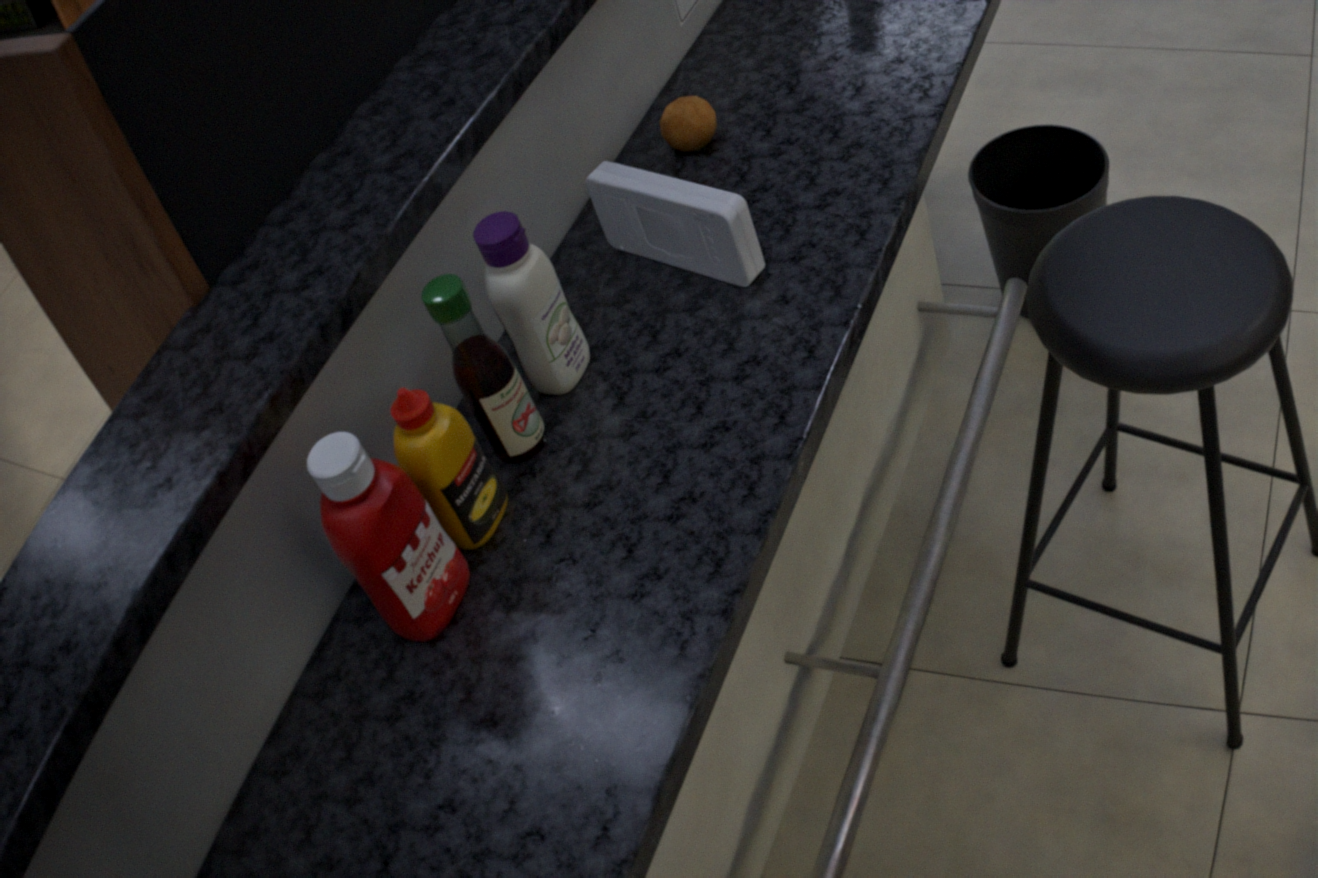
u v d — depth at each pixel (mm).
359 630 953
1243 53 3138
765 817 1851
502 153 1159
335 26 1098
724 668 912
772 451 1028
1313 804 1791
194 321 953
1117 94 3089
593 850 799
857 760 1734
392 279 1025
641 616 931
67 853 685
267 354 909
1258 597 1835
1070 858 1799
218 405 877
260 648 888
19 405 2914
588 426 1076
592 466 1044
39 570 781
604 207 1200
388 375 1028
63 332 1079
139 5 875
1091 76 3157
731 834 1737
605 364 1127
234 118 991
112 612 746
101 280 989
